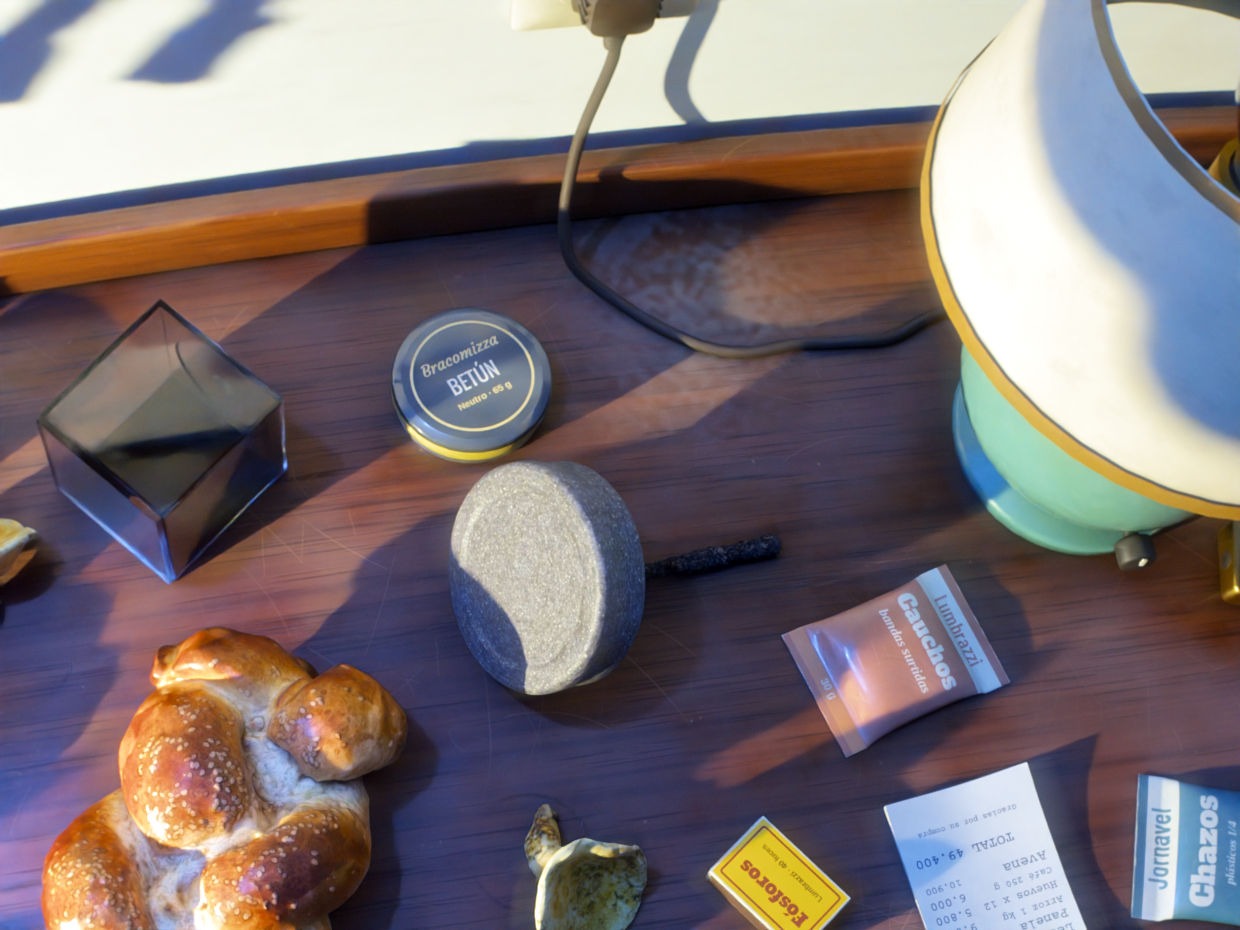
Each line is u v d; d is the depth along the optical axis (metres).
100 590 1.000
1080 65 0.729
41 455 1.014
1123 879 1.018
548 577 0.950
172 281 1.043
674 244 1.076
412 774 0.994
